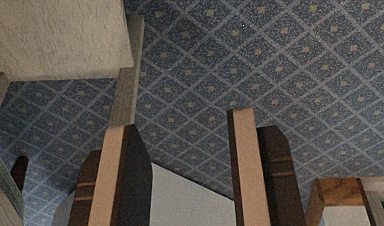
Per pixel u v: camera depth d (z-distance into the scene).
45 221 1.592
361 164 1.351
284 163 0.096
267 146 0.100
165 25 0.978
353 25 0.980
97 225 0.090
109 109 1.171
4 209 0.284
